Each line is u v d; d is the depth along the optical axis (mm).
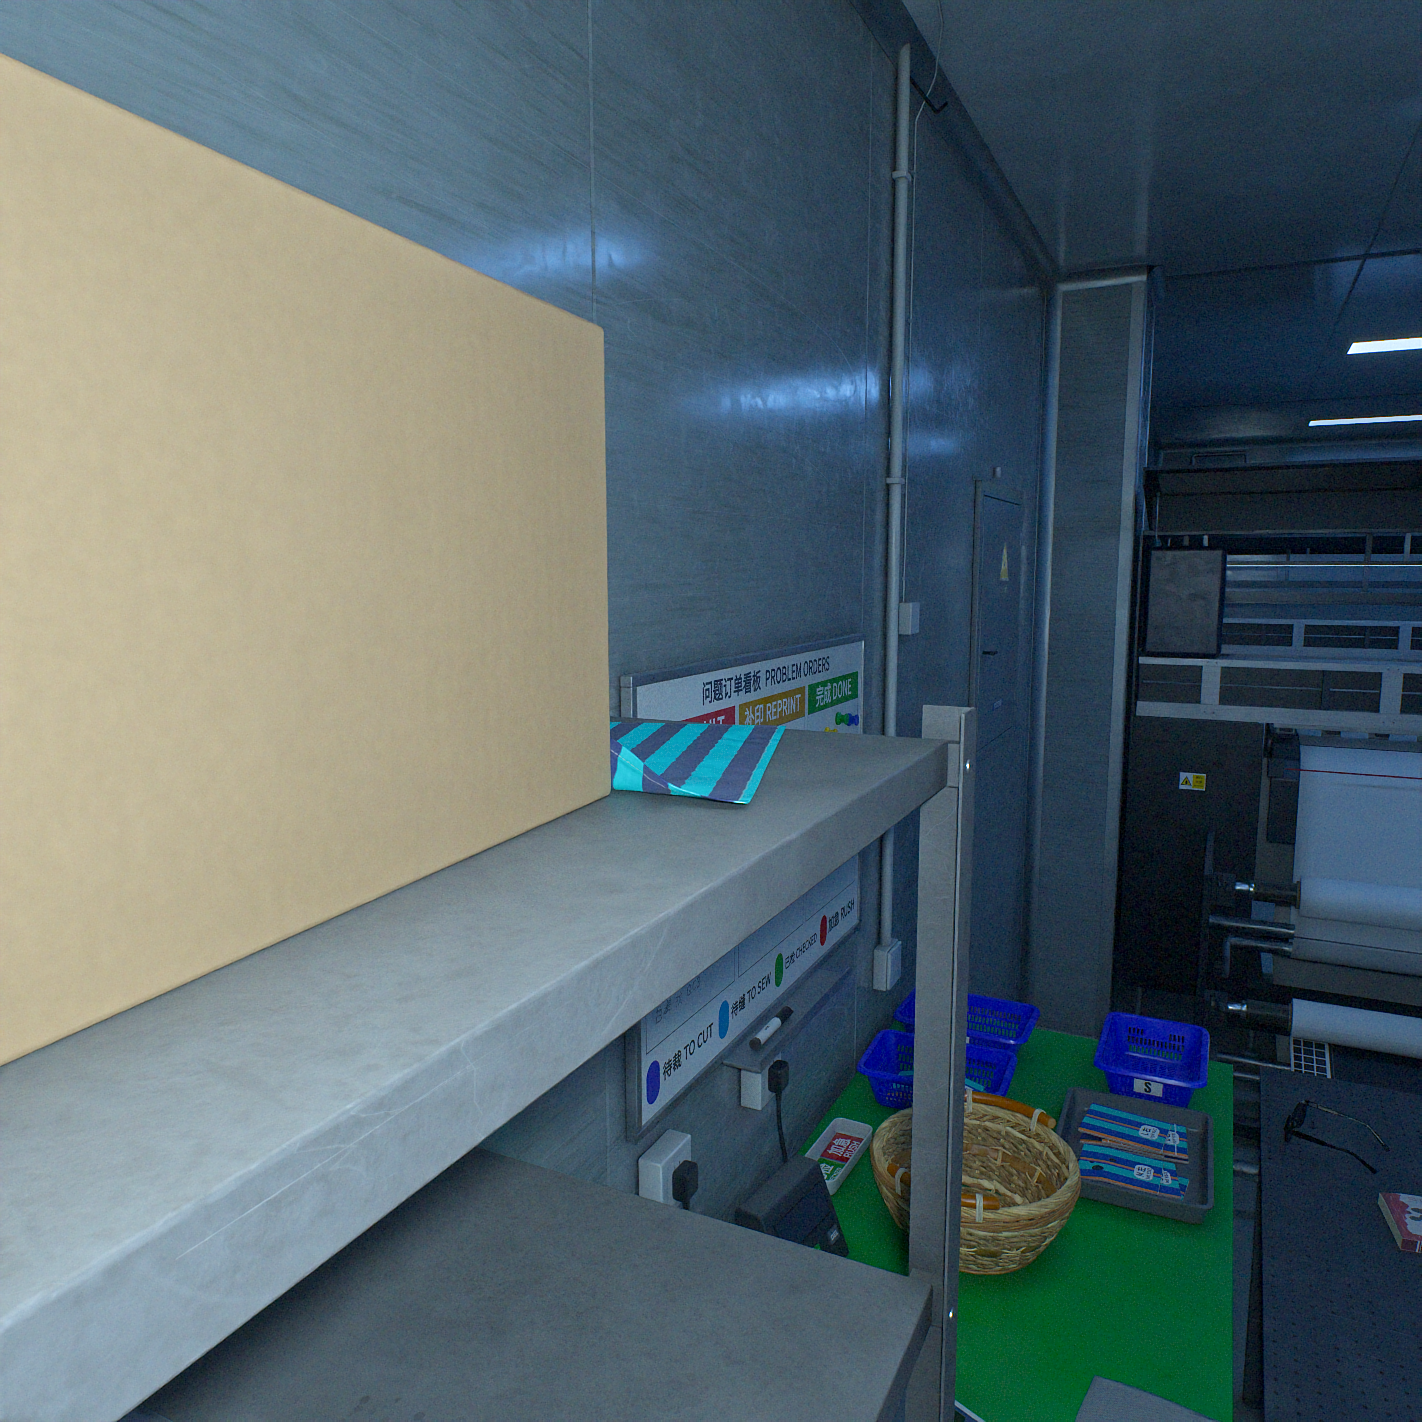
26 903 236
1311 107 2375
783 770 572
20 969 235
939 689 2683
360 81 849
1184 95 2314
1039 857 4042
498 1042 260
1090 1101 1990
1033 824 4029
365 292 330
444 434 372
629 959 317
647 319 1275
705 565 1453
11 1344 156
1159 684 3910
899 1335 674
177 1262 181
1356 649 6326
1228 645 6628
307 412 309
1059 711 3945
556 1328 680
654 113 1262
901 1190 1535
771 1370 644
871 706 2174
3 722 229
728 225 1457
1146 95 2313
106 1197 186
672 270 1323
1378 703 3601
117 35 667
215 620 282
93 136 242
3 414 226
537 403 429
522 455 420
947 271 2519
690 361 1380
